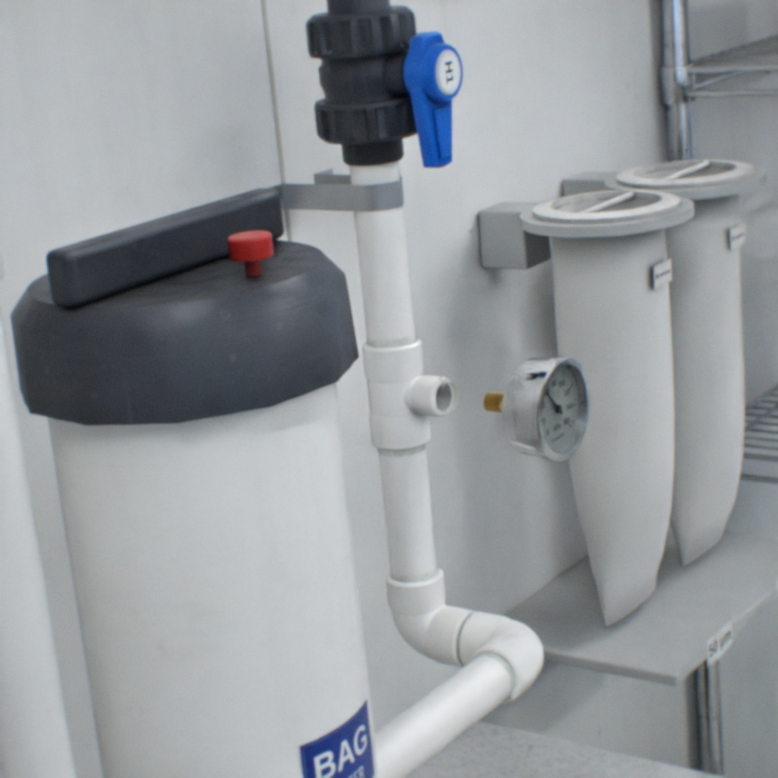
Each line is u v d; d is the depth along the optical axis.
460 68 1.133
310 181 1.250
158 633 0.870
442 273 1.398
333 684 0.906
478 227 1.436
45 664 0.817
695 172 1.503
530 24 1.476
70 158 1.058
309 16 1.234
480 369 1.456
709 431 1.506
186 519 0.850
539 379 1.120
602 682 1.682
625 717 1.728
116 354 0.819
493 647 1.178
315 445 0.877
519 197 1.484
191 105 1.142
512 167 1.471
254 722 0.882
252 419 0.846
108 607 0.881
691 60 1.699
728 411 1.509
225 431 0.842
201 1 1.142
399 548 1.236
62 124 1.051
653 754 1.787
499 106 1.447
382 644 1.372
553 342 1.552
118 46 1.083
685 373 1.496
